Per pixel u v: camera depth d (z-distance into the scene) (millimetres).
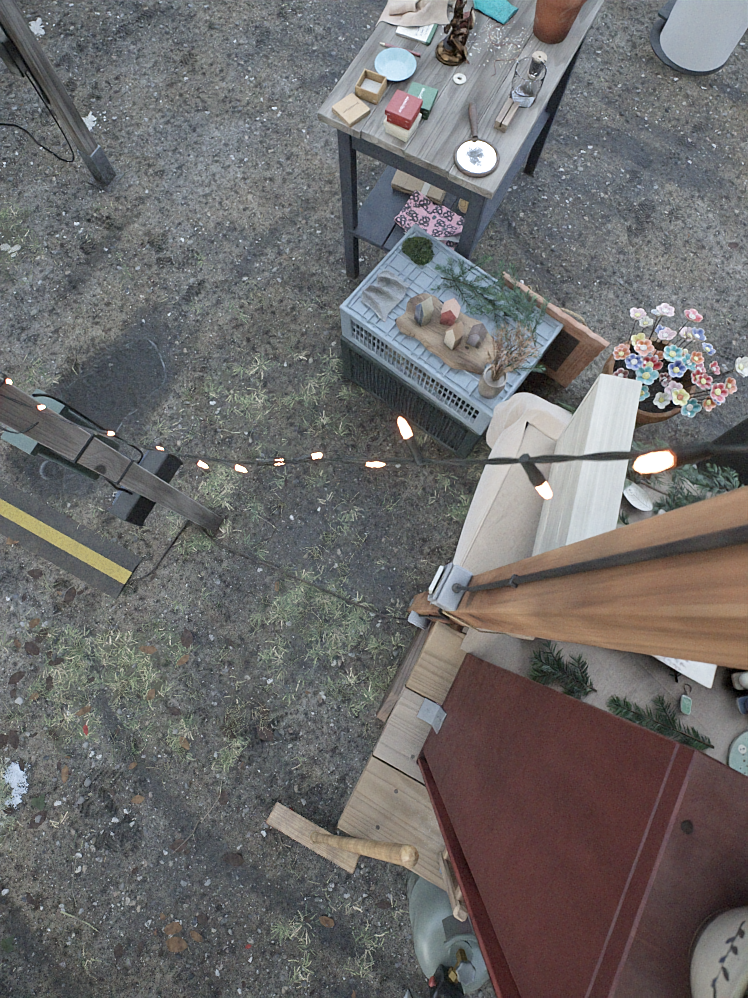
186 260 2179
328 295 2159
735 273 2233
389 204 1925
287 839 1703
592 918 334
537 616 451
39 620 1835
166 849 1688
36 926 1631
